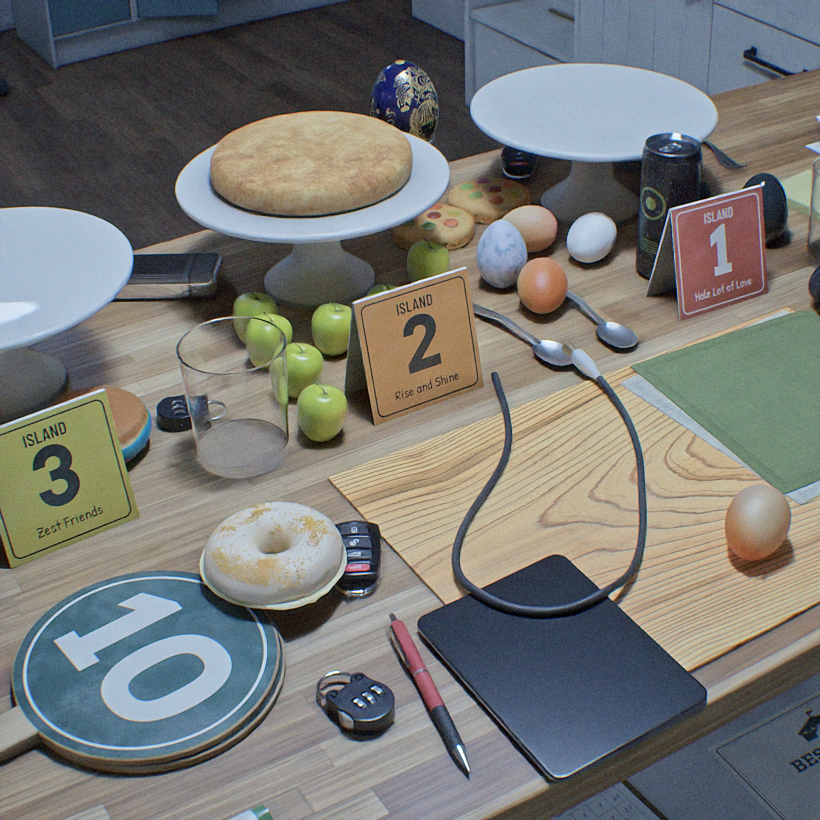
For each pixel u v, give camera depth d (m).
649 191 1.197
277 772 0.782
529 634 0.858
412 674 0.839
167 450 1.048
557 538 0.946
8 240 1.112
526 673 0.831
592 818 1.596
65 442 0.935
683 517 0.961
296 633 0.879
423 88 1.309
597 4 3.001
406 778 0.777
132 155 3.772
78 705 0.811
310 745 0.799
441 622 0.872
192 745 0.784
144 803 0.763
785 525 0.904
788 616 0.873
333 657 0.860
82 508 0.954
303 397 1.034
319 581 0.876
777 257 1.280
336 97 4.078
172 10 4.440
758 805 1.604
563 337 1.169
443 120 3.907
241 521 0.909
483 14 3.784
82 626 0.869
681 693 0.808
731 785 1.633
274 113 3.988
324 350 1.143
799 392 1.082
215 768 0.785
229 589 0.869
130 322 1.208
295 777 0.779
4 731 0.793
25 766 0.786
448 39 4.488
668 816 1.598
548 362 1.127
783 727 1.707
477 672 0.835
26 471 0.925
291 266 1.231
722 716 0.835
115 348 1.173
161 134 3.889
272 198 1.117
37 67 4.421
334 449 1.044
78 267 1.068
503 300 1.223
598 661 0.835
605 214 1.333
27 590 0.917
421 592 0.909
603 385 1.088
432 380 1.083
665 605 0.887
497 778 0.775
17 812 0.757
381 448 1.043
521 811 0.766
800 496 0.974
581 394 1.091
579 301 1.196
